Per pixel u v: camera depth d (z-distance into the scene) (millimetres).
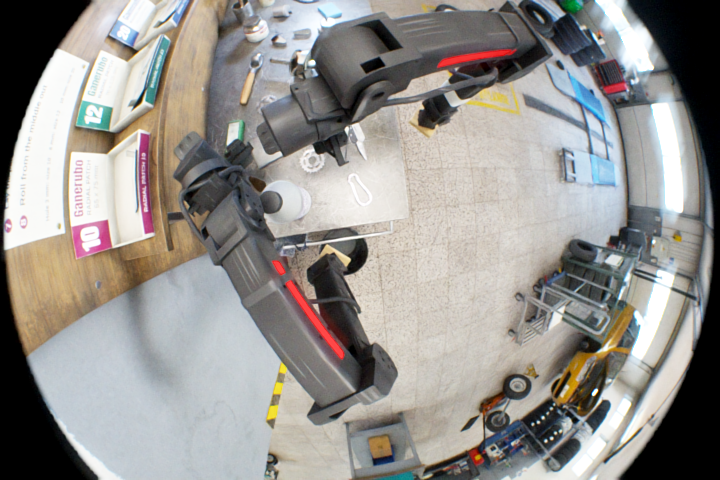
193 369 309
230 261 185
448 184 1501
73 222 76
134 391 124
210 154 193
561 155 1633
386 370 204
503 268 1709
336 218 567
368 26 106
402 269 1563
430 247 1563
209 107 457
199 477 115
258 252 185
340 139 309
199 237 197
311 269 442
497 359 1961
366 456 1779
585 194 1809
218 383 377
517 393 1730
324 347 168
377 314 1601
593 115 1667
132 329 181
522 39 99
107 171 135
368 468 1167
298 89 155
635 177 1830
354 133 520
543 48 96
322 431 1829
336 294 345
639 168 1584
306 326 171
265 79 469
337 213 565
